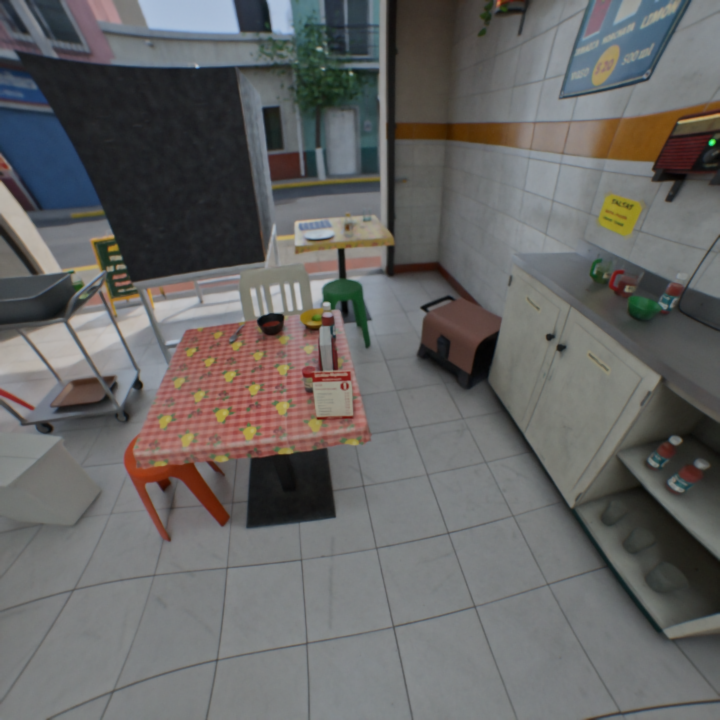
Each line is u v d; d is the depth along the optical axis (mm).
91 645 1070
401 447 1811
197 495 1302
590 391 1184
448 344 2087
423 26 2397
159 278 2006
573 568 1226
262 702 943
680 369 834
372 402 2099
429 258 3676
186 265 1995
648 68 1156
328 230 2474
